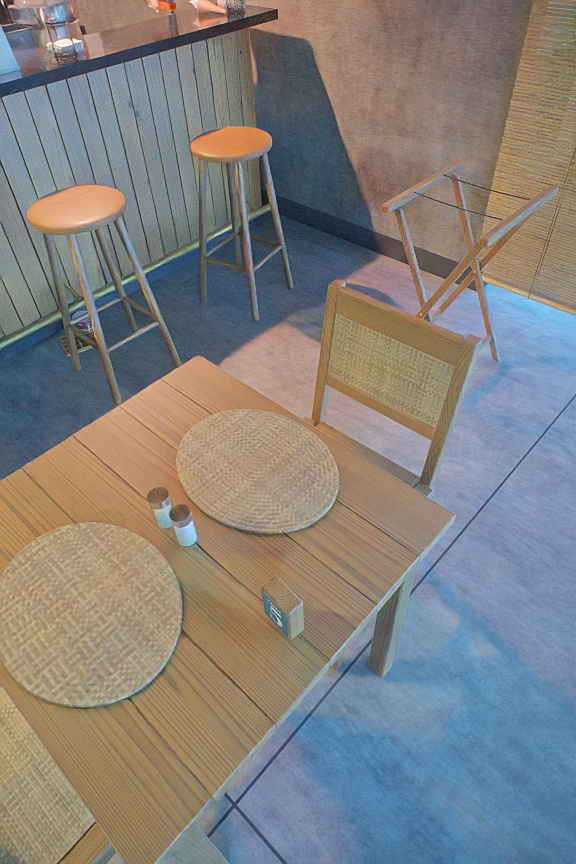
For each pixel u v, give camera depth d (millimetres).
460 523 1933
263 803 1394
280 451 1186
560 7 1956
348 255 3200
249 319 2810
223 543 1041
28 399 2465
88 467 1183
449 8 2251
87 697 856
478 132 2443
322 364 1553
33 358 2664
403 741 1476
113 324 2829
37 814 1015
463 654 1625
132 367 2588
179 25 2476
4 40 2027
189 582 989
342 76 2742
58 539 1055
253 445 1199
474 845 1319
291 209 3488
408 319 1302
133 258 2170
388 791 1400
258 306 2886
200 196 2533
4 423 2367
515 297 2847
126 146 2599
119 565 1011
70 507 1113
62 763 800
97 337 2209
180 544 1044
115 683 868
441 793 1393
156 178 2798
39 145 2318
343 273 3071
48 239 2109
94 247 2728
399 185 2863
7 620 949
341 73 2737
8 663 897
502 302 2822
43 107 2260
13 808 1023
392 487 1114
